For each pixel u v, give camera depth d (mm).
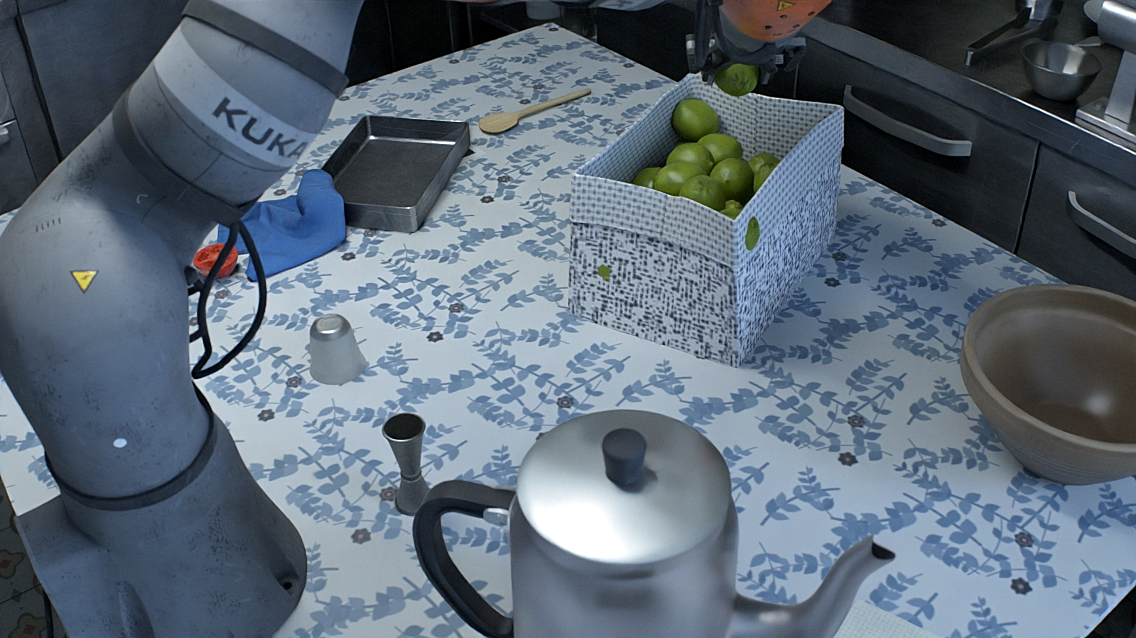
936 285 1425
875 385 1271
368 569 1082
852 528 1096
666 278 1310
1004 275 1437
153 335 795
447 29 2866
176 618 955
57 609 923
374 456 1213
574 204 1312
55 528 932
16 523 940
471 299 1444
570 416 1253
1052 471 1071
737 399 1263
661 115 1467
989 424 1119
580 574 766
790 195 1312
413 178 1703
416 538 909
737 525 819
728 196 1408
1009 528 1080
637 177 1449
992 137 1596
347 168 1740
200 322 871
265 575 1007
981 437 1190
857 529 1094
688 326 1317
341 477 1188
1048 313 1214
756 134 1492
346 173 1727
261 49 738
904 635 984
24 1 2144
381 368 1337
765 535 1095
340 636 1016
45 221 795
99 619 951
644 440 785
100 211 814
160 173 772
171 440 849
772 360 1317
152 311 795
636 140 1423
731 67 1260
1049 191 1545
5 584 1997
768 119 1464
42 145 2424
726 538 794
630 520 769
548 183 1678
